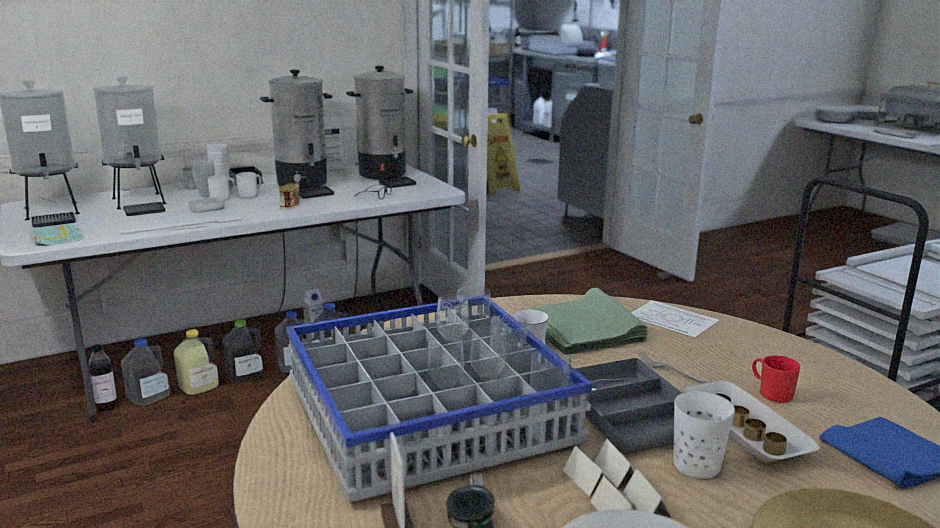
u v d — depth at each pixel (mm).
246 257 3944
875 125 5311
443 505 1420
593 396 1755
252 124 3758
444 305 1925
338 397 1558
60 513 2558
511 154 6420
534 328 1964
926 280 2974
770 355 1821
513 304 2293
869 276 3051
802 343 2070
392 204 3358
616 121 4906
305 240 4071
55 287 3549
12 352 3531
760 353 2012
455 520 1347
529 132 8889
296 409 1727
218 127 3685
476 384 1570
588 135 5331
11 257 2704
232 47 3608
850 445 1565
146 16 3397
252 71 3684
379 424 1506
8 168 3306
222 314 3959
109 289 3666
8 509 2574
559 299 2332
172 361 3564
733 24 5062
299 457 1556
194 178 3529
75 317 3040
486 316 1964
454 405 1564
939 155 4716
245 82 3683
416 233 4366
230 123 3707
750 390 1830
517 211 5901
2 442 2938
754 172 5584
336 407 1457
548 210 5936
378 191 3389
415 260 4416
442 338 1839
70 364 3526
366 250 4262
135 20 3381
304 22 3732
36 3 3188
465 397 1569
